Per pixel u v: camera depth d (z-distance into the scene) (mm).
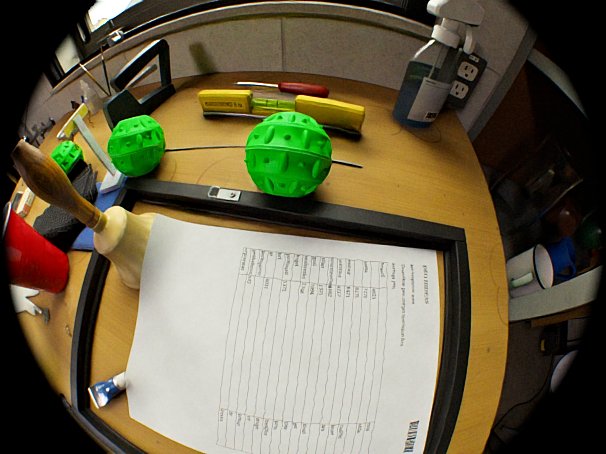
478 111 286
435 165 231
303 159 143
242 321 149
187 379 124
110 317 137
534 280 189
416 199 206
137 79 218
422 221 175
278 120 144
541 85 152
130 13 265
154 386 114
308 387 127
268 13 212
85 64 227
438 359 134
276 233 185
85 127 135
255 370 132
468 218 198
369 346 142
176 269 164
